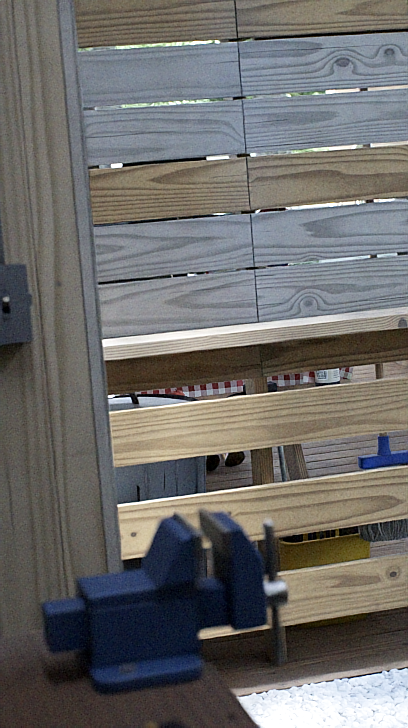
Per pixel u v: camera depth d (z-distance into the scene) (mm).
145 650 1495
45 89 2342
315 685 3942
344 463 6571
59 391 2404
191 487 4141
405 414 3944
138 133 3823
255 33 3870
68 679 1502
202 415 3802
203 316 3923
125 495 4022
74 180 2369
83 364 2409
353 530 4436
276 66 3895
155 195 3853
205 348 3773
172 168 3856
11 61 2324
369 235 4014
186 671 1467
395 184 4016
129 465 3770
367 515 3950
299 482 3891
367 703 3779
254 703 3853
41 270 2374
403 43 3976
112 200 3826
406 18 3970
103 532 2451
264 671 4068
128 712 1401
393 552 5118
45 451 2410
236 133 3888
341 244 3997
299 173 3944
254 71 3881
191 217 3903
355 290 4022
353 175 3983
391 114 3990
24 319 2320
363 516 3948
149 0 3790
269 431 3853
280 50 3892
